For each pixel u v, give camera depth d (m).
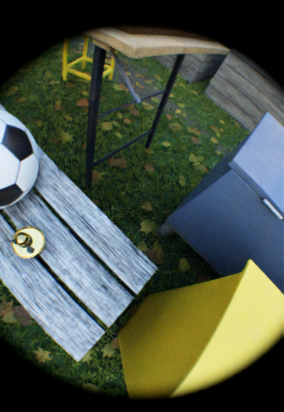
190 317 0.345
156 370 0.279
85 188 0.946
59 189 0.445
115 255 0.421
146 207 0.991
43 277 0.355
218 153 1.425
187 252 0.980
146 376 0.283
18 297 0.324
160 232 0.922
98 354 0.660
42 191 0.429
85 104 1.185
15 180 0.288
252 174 0.396
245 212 0.464
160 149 1.250
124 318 0.727
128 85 0.647
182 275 0.916
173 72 0.706
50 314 0.330
